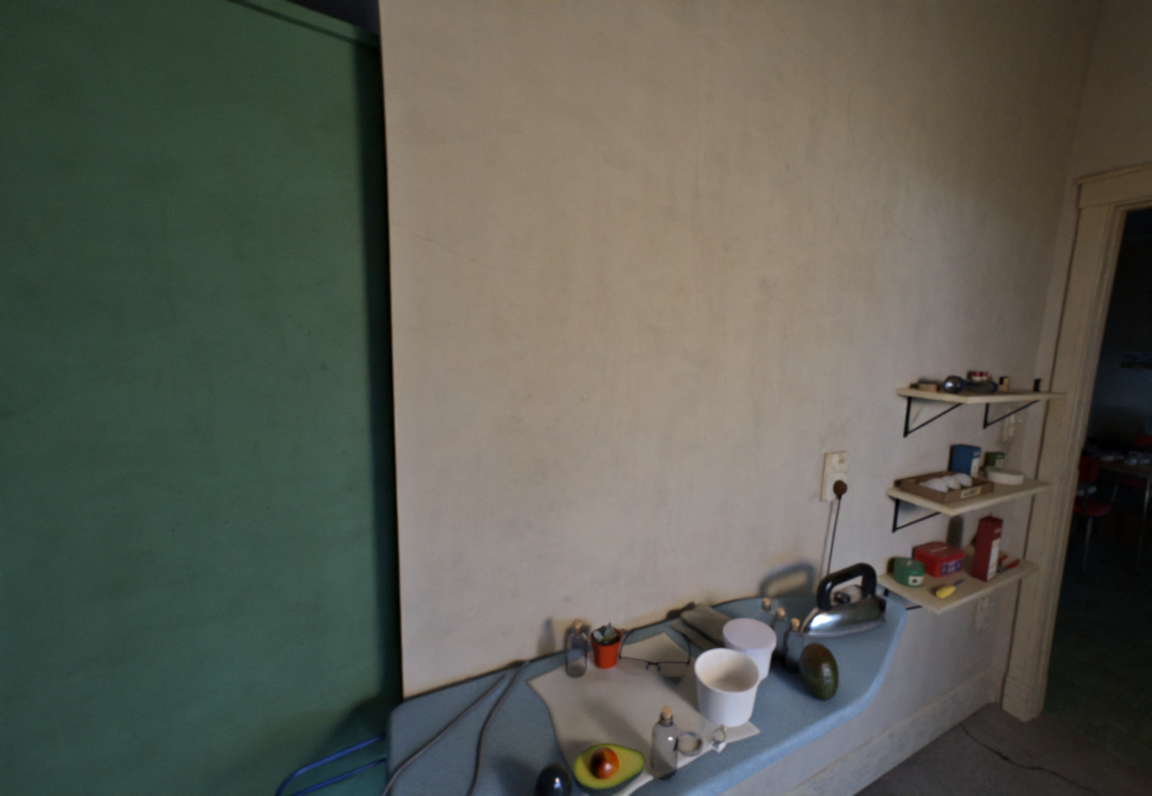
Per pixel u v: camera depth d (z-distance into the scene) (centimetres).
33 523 66.1
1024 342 183.5
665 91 93.0
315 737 86.6
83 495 67.8
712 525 115.1
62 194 63.2
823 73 112.9
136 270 67.1
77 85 62.7
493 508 87.6
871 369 137.7
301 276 75.9
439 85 73.7
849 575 107.4
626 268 94.3
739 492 118.1
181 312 69.7
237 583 77.5
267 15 70.1
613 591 103.4
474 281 80.4
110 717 72.8
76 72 62.5
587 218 88.8
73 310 64.9
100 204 64.8
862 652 99.3
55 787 71.3
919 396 139.1
